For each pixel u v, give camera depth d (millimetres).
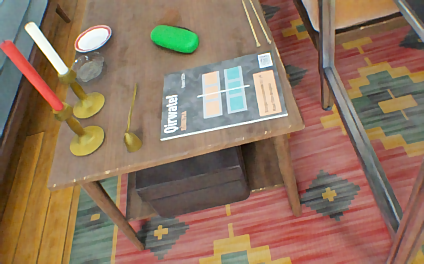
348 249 996
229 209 1161
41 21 1870
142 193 899
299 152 1227
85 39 1109
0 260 1265
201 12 1064
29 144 1607
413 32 1436
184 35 943
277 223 1092
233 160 867
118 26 1133
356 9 1170
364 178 1111
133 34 1083
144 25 1098
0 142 1347
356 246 996
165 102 856
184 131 784
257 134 738
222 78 858
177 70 926
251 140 747
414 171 1085
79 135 817
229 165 861
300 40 1575
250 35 940
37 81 691
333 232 1034
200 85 862
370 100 1286
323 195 1111
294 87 1415
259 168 1039
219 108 800
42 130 1645
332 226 1046
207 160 886
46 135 1616
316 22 1208
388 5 1171
